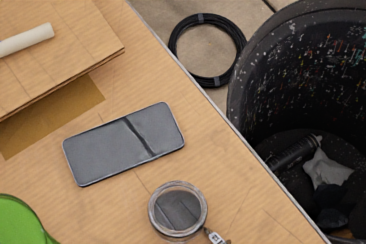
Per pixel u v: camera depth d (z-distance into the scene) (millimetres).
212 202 844
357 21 1364
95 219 833
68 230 827
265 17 2005
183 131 881
